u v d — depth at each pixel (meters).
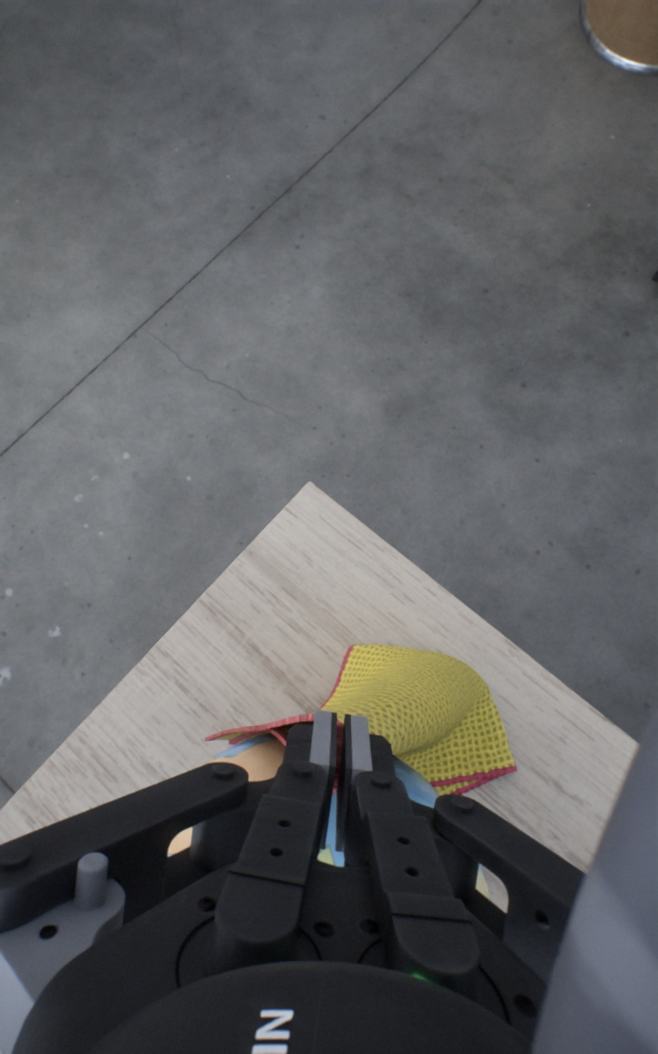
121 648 1.513
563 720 0.513
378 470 1.617
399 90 2.020
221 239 1.879
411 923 0.096
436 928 0.095
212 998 0.062
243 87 2.066
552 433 1.619
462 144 1.936
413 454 1.625
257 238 1.872
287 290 1.808
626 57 1.960
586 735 0.509
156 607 1.539
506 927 0.126
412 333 1.738
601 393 1.646
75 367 1.770
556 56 2.014
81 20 2.188
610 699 1.410
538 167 1.890
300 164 1.951
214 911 0.105
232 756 0.342
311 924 0.105
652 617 1.460
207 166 1.971
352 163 1.939
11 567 1.595
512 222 1.833
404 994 0.061
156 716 0.534
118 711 0.537
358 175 1.923
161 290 1.834
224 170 1.962
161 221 1.914
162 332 1.789
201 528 1.596
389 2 2.134
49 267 1.885
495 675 0.527
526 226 1.826
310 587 0.560
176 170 1.974
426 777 0.502
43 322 1.824
